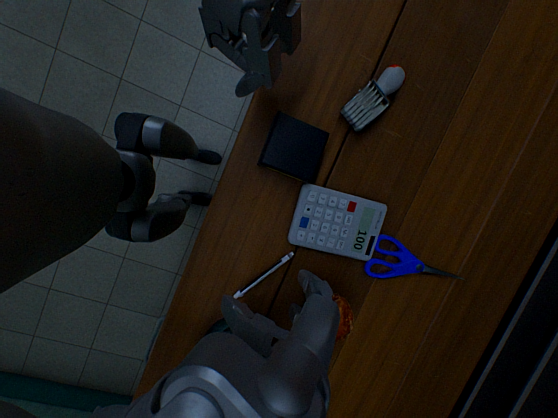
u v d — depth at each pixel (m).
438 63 0.342
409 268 0.378
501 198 0.398
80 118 1.074
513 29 0.351
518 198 0.403
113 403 1.264
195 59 1.106
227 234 0.335
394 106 0.342
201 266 0.337
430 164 0.367
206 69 1.121
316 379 0.147
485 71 0.355
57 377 1.252
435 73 0.344
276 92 0.314
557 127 0.392
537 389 0.441
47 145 0.209
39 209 0.204
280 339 0.200
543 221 0.420
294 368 0.145
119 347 1.277
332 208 0.337
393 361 0.419
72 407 1.178
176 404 0.125
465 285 0.416
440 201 0.380
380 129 0.345
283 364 0.147
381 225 0.348
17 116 0.184
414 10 0.324
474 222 0.397
